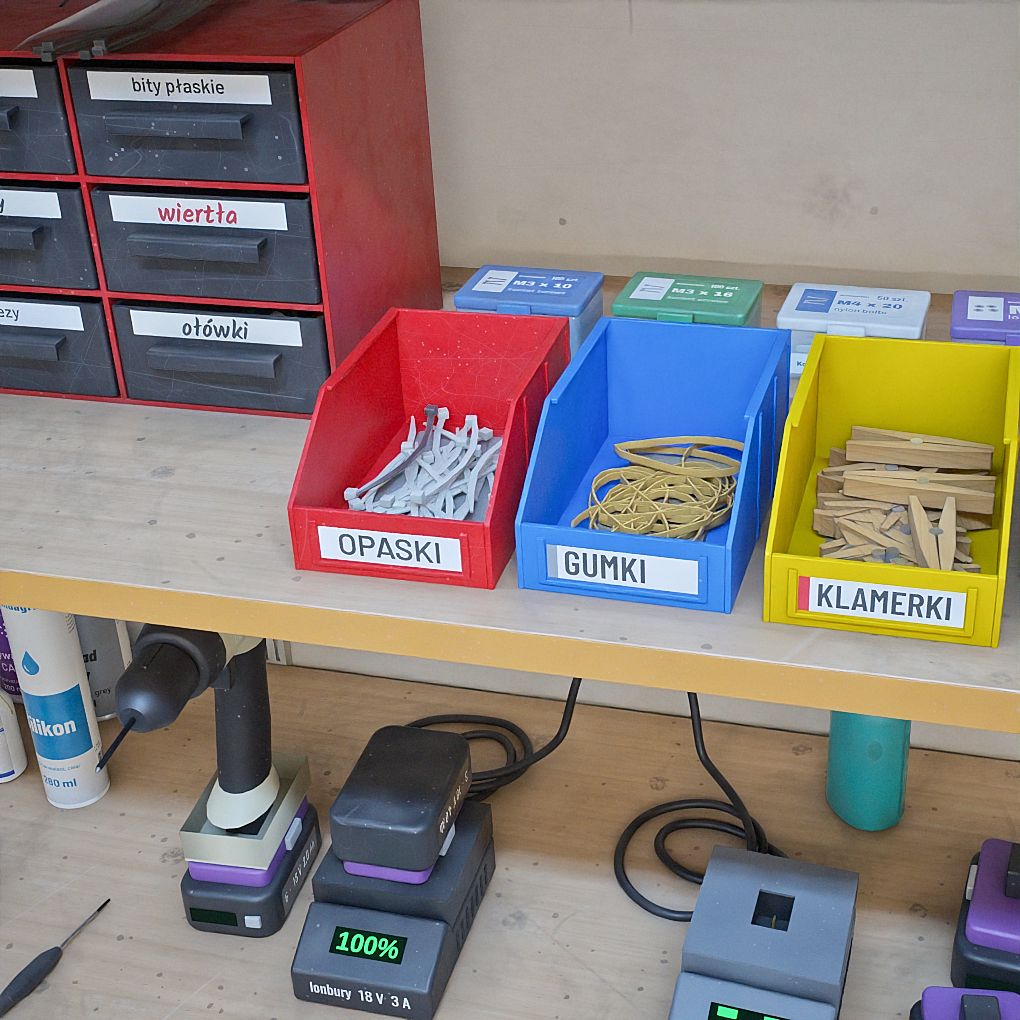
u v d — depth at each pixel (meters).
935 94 1.031
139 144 0.897
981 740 1.254
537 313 0.997
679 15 1.053
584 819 1.205
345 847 1.054
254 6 0.966
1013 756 1.253
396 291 1.015
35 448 0.942
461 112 1.129
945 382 0.831
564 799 1.227
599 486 0.843
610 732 1.297
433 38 1.109
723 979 0.995
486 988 1.061
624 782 1.241
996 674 0.695
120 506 0.873
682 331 0.864
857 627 0.727
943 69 1.022
